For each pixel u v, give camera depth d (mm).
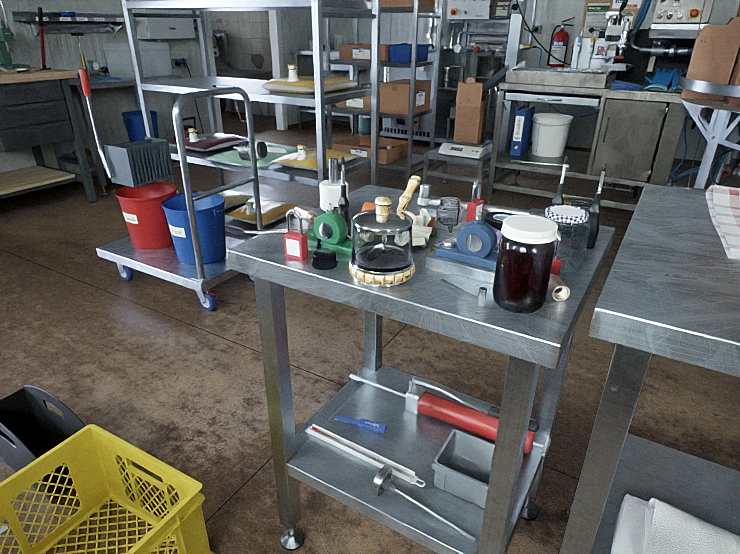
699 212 879
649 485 1099
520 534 1327
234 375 1917
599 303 589
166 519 1069
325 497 1426
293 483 1200
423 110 4148
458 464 1143
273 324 984
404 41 5879
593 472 702
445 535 988
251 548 1286
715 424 1699
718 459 1561
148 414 1723
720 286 629
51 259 2841
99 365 1967
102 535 1316
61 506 1290
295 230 995
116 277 2647
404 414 1294
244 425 1679
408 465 1145
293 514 1237
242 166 2534
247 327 2220
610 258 2905
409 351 2066
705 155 2495
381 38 6006
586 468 705
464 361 2007
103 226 3306
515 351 692
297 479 1150
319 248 910
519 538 1316
